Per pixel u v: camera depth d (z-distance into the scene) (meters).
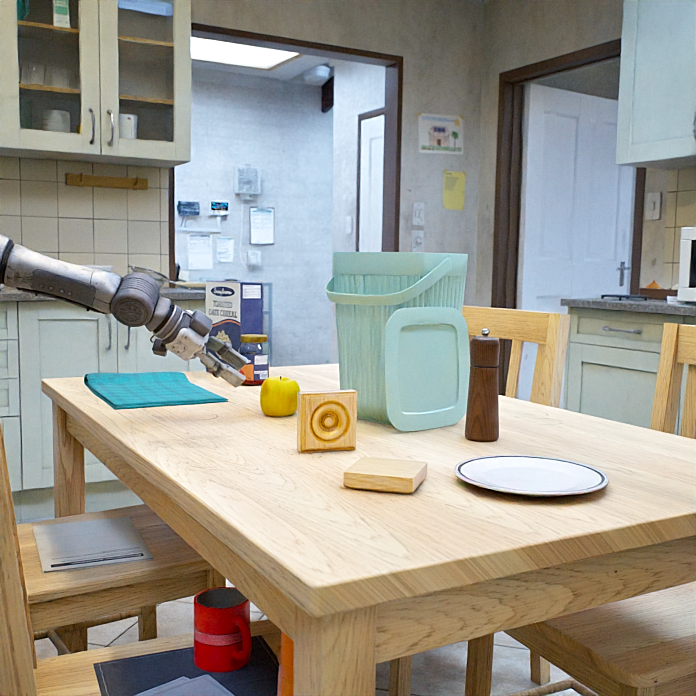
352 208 6.020
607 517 0.944
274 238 7.226
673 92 3.191
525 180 4.608
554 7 4.176
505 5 4.495
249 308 1.979
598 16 3.927
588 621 1.363
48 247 3.645
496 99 4.590
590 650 1.263
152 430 1.378
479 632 0.881
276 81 7.043
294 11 4.102
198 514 0.989
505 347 4.690
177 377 1.905
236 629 1.171
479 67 4.678
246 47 6.456
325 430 1.246
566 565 0.934
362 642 0.784
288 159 7.215
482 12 4.650
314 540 0.849
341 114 6.109
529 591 0.910
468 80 4.650
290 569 0.770
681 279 2.985
